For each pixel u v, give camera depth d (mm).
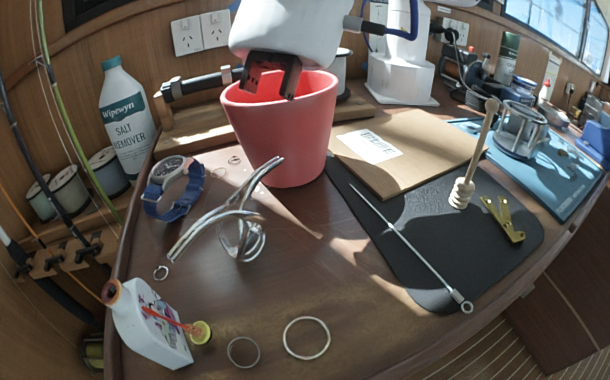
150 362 113
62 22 205
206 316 146
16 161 254
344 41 506
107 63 252
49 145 334
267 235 203
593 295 455
